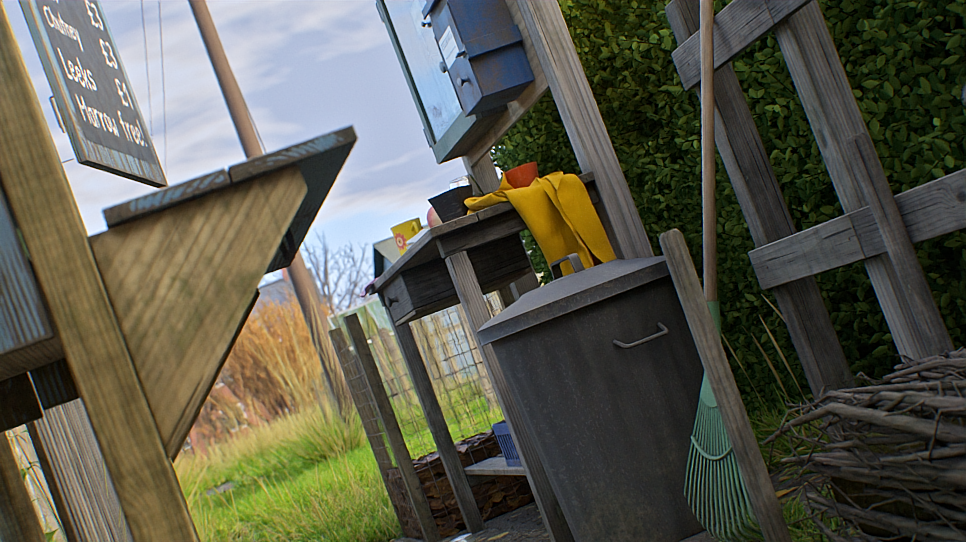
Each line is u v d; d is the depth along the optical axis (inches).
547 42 152.51
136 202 65.79
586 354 129.57
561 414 131.10
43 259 64.69
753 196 127.88
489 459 193.46
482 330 134.76
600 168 152.07
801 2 105.97
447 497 200.56
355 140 67.83
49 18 111.90
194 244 66.58
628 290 130.33
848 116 110.97
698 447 120.03
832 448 91.57
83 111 111.53
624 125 174.23
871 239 108.32
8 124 65.04
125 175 118.05
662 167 171.20
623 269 130.72
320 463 635.23
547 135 203.30
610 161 152.33
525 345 131.75
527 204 148.80
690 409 131.29
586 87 152.73
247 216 67.12
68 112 108.17
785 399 165.62
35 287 64.63
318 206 84.28
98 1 129.29
